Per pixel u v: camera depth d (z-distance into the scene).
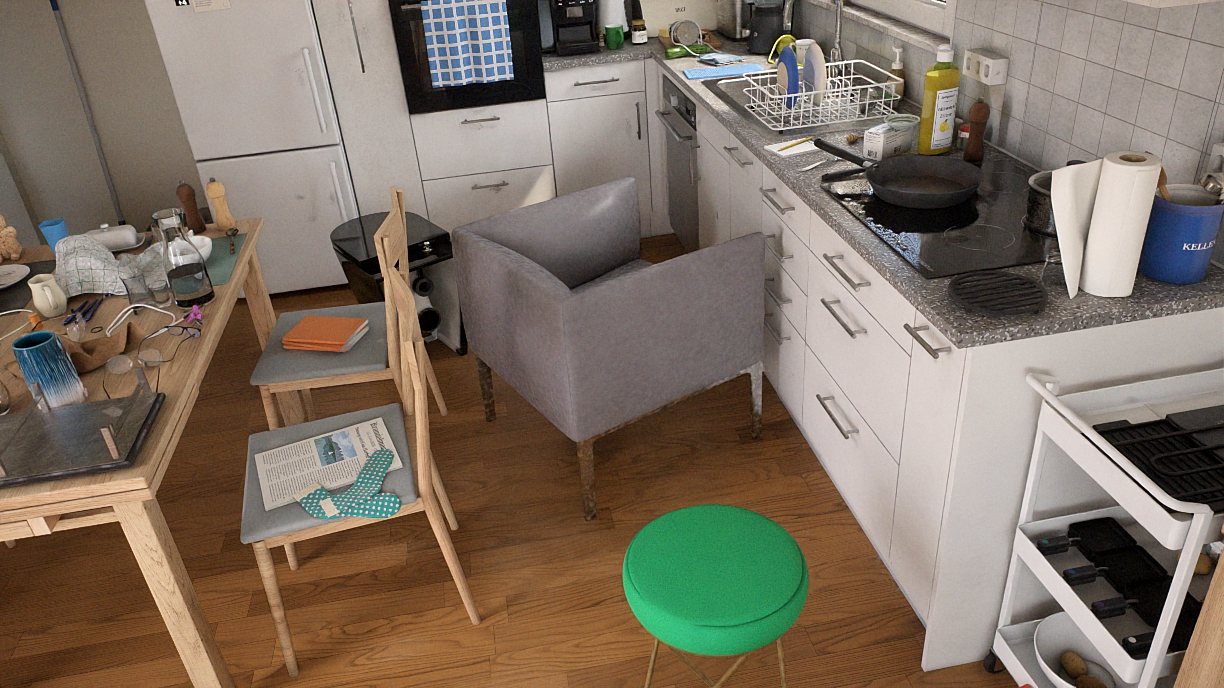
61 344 1.905
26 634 2.402
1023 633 2.009
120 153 4.311
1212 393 1.746
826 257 2.196
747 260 2.559
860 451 2.280
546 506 2.707
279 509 2.053
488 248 2.606
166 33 3.487
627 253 3.066
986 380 1.698
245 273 2.823
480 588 2.429
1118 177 1.610
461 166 4.037
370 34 3.703
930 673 2.087
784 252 2.637
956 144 2.548
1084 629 1.654
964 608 2.007
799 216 2.465
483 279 2.633
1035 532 1.855
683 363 2.569
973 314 1.695
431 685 2.160
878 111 2.821
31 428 1.836
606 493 2.740
